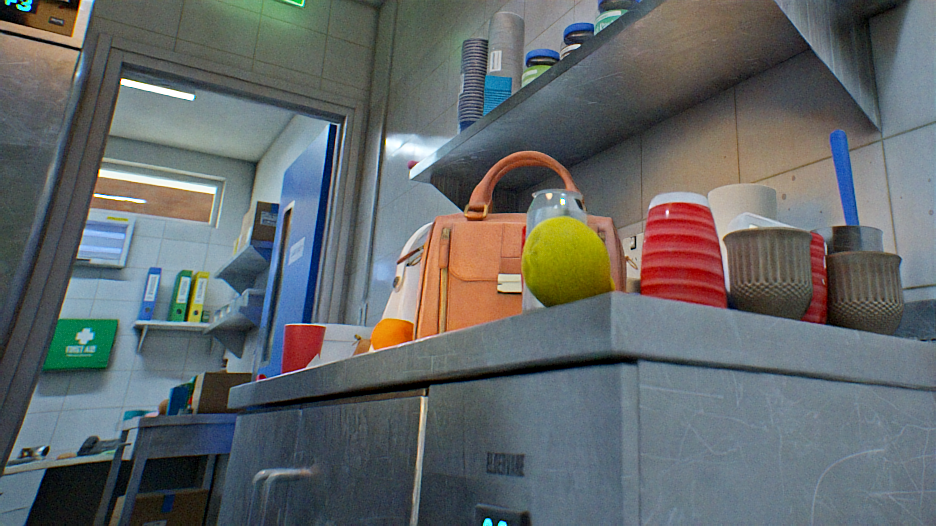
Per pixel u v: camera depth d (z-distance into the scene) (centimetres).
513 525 62.6
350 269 332.1
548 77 141.2
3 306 210.6
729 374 61.8
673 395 57.6
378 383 91.5
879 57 115.2
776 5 114.2
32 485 439.7
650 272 66.4
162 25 312.6
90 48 296.1
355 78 357.1
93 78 293.0
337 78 351.7
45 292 271.1
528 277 64.0
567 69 135.5
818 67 124.9
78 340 497.5
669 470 55.6
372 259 308.9
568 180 105.4
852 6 114.4
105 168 544.4
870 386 72.9
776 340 63.4
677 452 56.5
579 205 73.5
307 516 110.7
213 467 486.2
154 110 500.5
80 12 236.2
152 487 506.1
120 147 544.8
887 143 111.2
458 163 184.7
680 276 64.7
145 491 503.8
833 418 68.4
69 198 279.8
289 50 341.3
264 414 145.4
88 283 516.2
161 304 536.2
